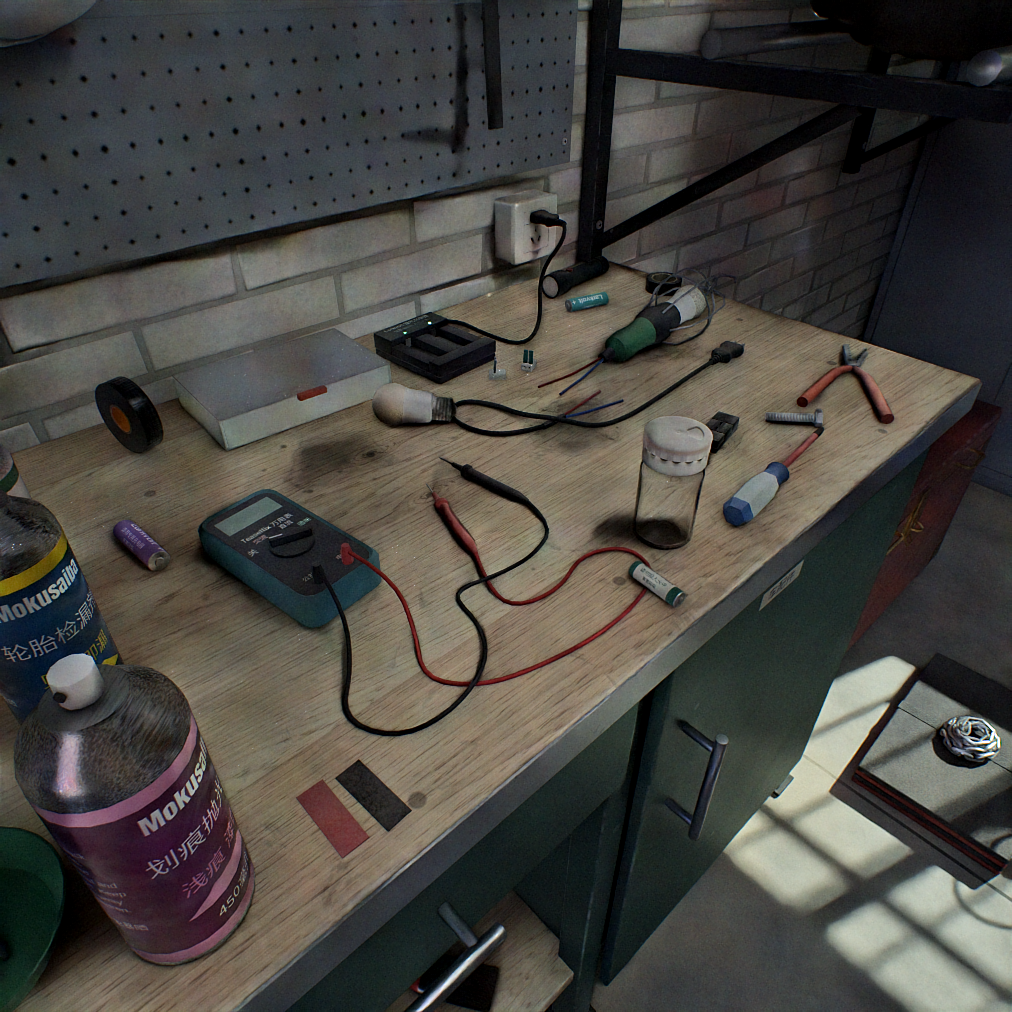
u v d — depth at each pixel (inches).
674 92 47.45
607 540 24.88
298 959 14.61
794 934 46.49
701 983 44.25
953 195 76.01
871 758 54.50
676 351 36.84
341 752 18.23
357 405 32.32
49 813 11.08
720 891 48.61
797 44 40.00
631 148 47.23
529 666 20.45
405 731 18.55
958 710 58.00
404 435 30.30
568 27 38.32
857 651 65.48
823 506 26.46
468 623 21.77
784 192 62.84
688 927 46.80
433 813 16.94
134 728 11.30
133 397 27.47
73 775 10.83
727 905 47.90
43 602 15.91
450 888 19.53
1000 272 75.75
